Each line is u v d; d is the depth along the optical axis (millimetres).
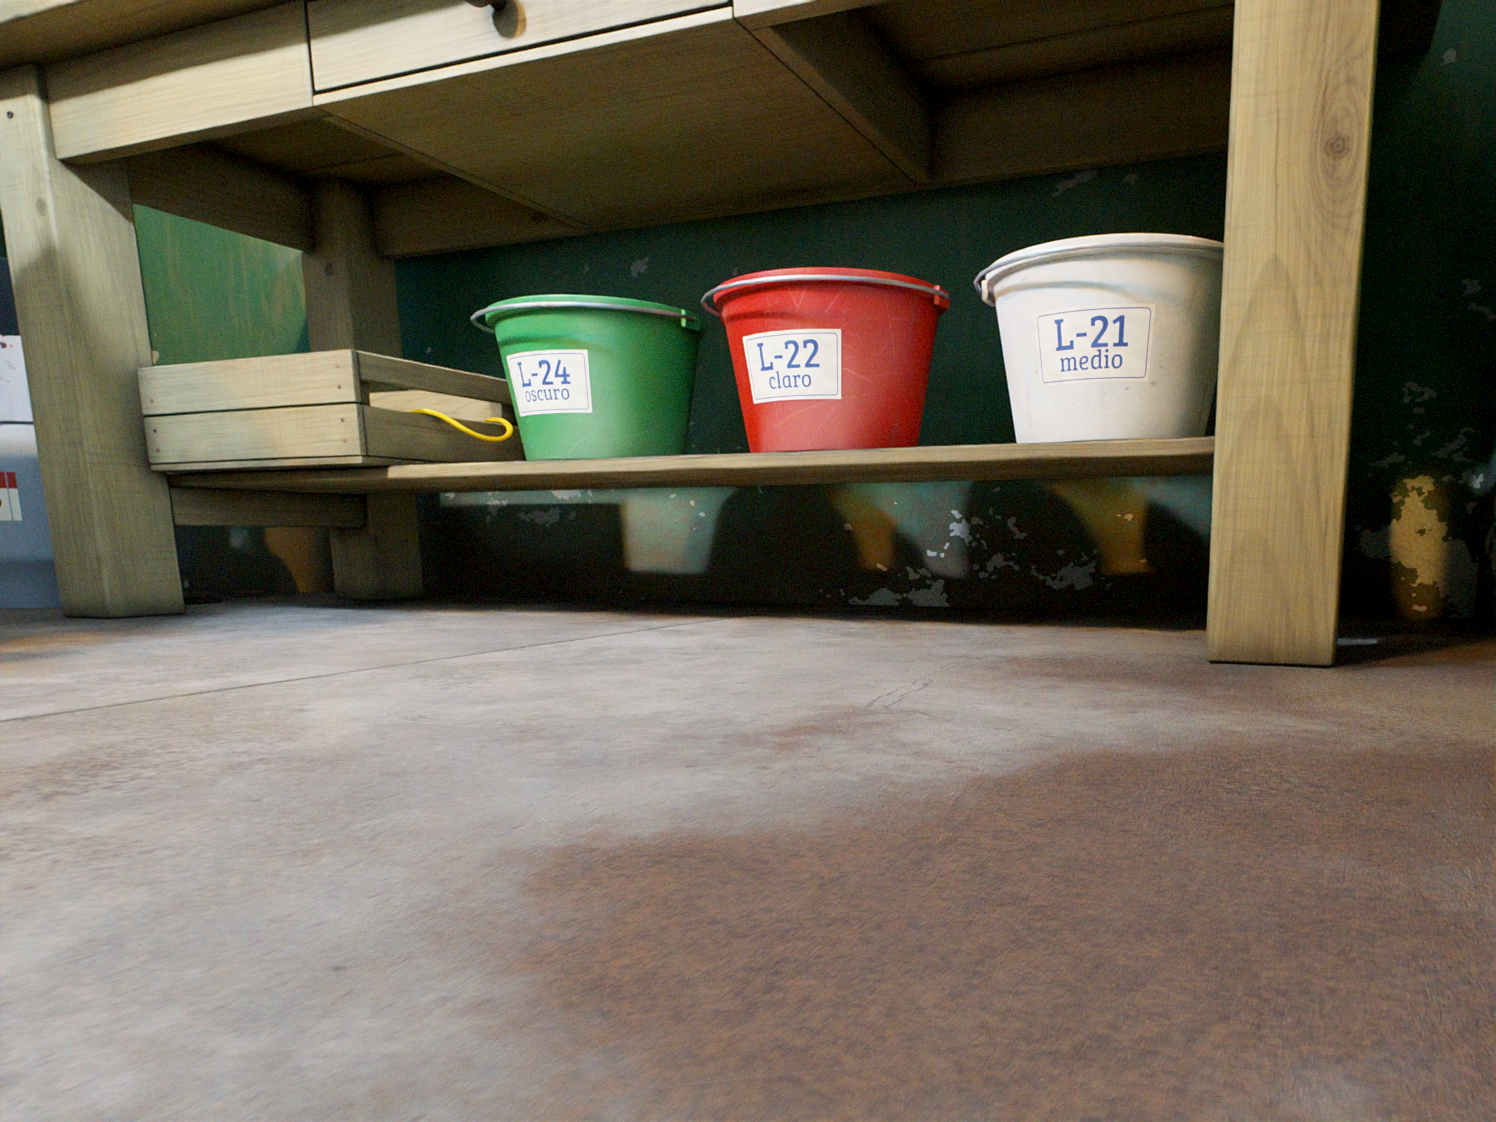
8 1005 204
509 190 1208
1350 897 263
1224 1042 188
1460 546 1145
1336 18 653
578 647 870
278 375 1107
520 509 1602
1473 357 1111
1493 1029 193
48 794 372
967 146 1163
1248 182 686
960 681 659
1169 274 811
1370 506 1171
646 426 1061
